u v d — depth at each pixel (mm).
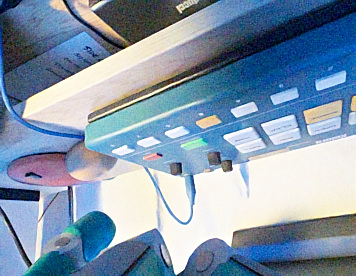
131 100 228
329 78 172
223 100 187
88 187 620
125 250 62
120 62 212
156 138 235
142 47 205
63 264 107
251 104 194
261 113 214
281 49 170
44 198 682
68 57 389
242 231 416
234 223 439
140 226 523
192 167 341
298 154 423
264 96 188
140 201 540
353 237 328
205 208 471
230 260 74
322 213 385
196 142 251
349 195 376
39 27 335
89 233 124
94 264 51
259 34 189
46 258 107
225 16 175
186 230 475
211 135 245
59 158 343
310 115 221
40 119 264
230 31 183
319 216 385
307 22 168
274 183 428
